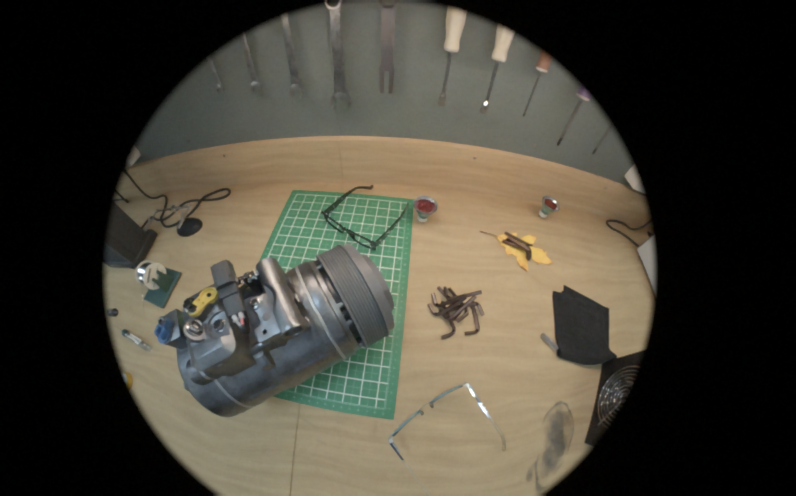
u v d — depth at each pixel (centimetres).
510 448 27.8
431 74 32.5
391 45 26.7
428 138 44.4
